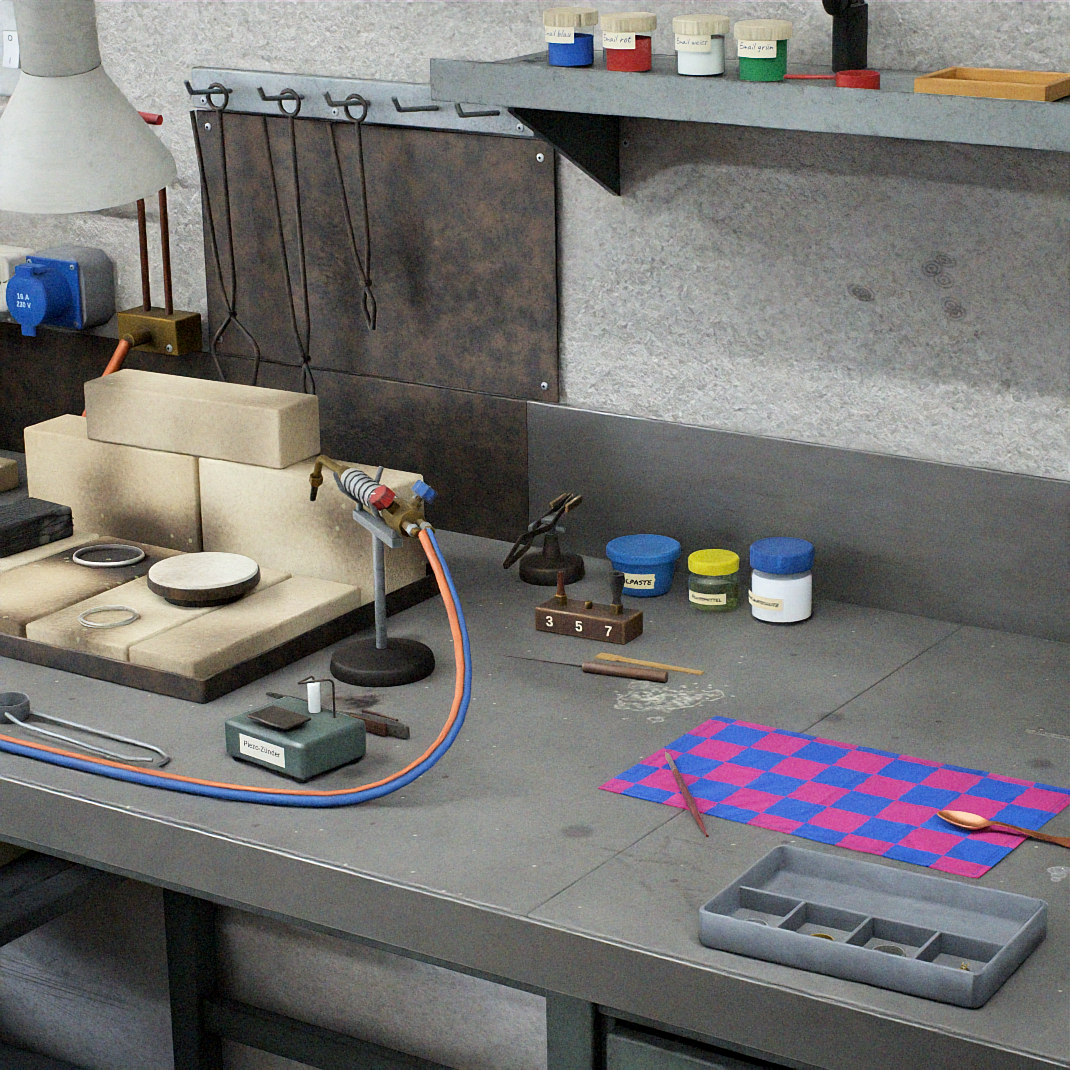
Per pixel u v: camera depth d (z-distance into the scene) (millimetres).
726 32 2289
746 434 2494
